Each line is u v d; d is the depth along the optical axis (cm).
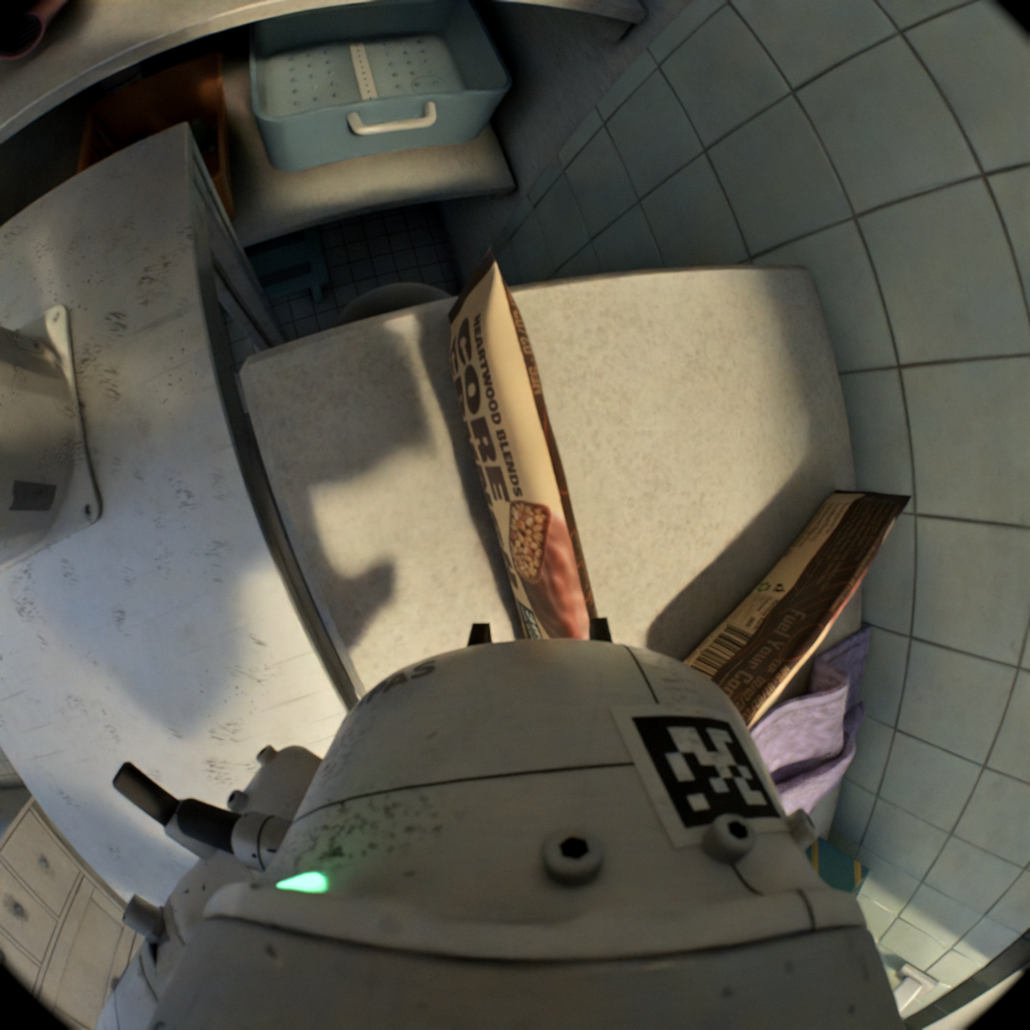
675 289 20.3
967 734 20.3
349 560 16.2
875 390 25.1
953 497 21.0
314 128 38.2
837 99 16.3
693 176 31.8
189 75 30.6
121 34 9.5
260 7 13.8
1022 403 14.2
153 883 17.0
